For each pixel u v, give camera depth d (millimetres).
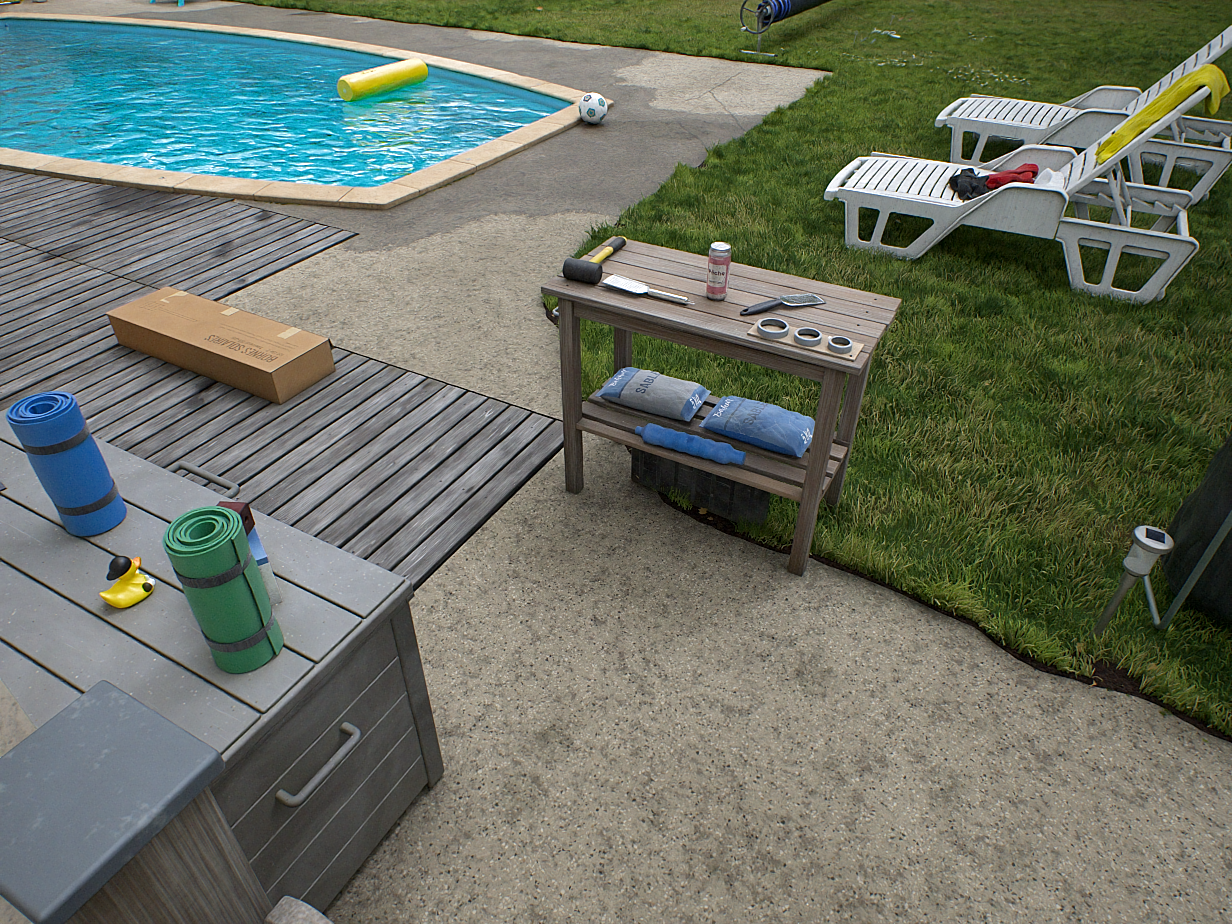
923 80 7408
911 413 3070
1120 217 3766
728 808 1801
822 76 7507
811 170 5257
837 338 1979
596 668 2105
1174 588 2235
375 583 1477
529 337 3511
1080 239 3795
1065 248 3822
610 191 4991
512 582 2348
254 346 3127
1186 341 3517
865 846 1735
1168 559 2247
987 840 1747
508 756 1901
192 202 4776
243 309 3705
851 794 1830
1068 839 1750
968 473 2761
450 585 2337
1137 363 3304
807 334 2017
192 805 483
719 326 2062
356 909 1626
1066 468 2804
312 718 1371
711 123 6220
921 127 6023
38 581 1482
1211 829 1770
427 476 2727
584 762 1889
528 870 1690
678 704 2018
